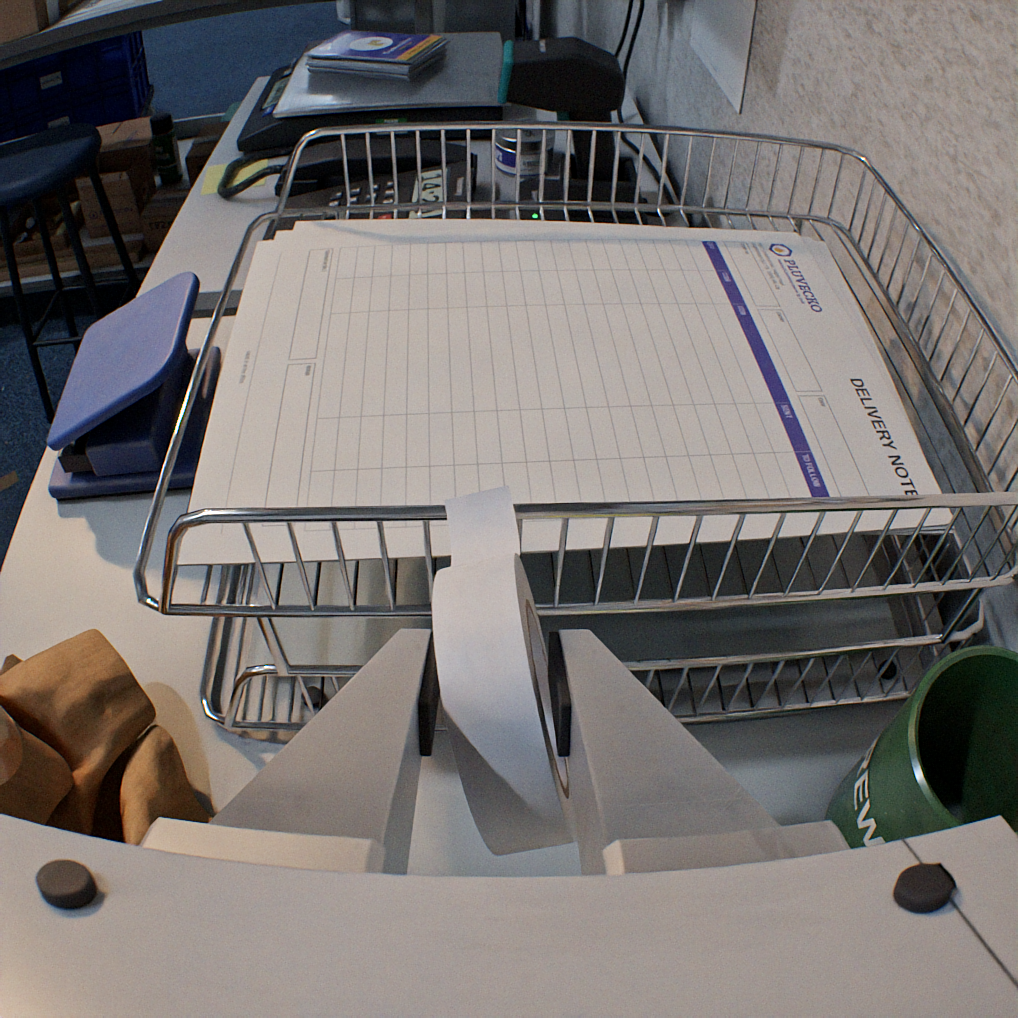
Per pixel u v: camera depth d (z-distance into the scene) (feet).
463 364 1.157
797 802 1.066
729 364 1.169
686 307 1.258
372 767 0.357
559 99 2.281
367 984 0.173
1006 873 0.188
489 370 1.149
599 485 1.011
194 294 1.409
